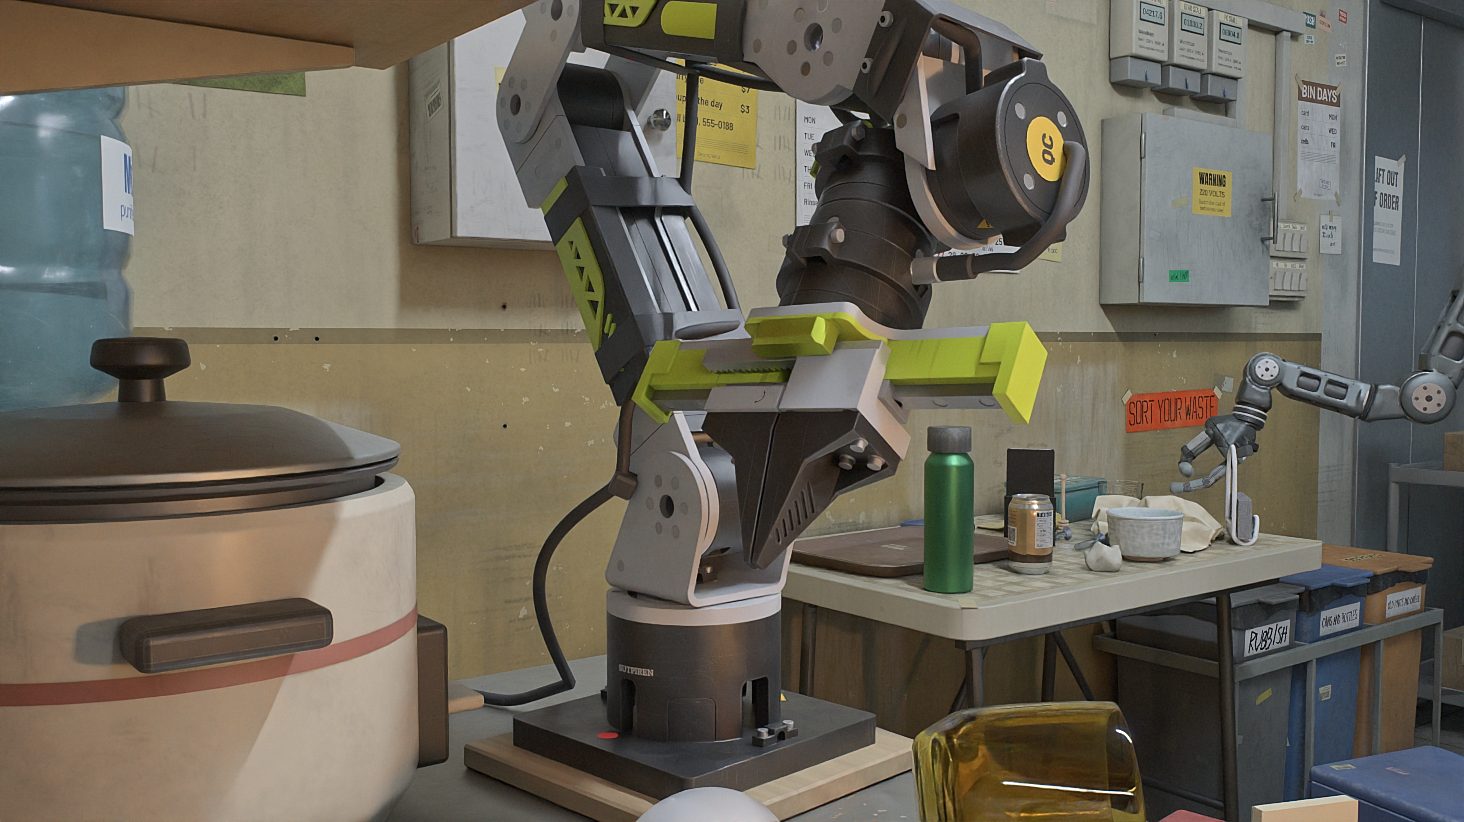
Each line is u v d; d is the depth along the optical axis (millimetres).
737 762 610
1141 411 2874
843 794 639
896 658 2438
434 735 622
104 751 463
